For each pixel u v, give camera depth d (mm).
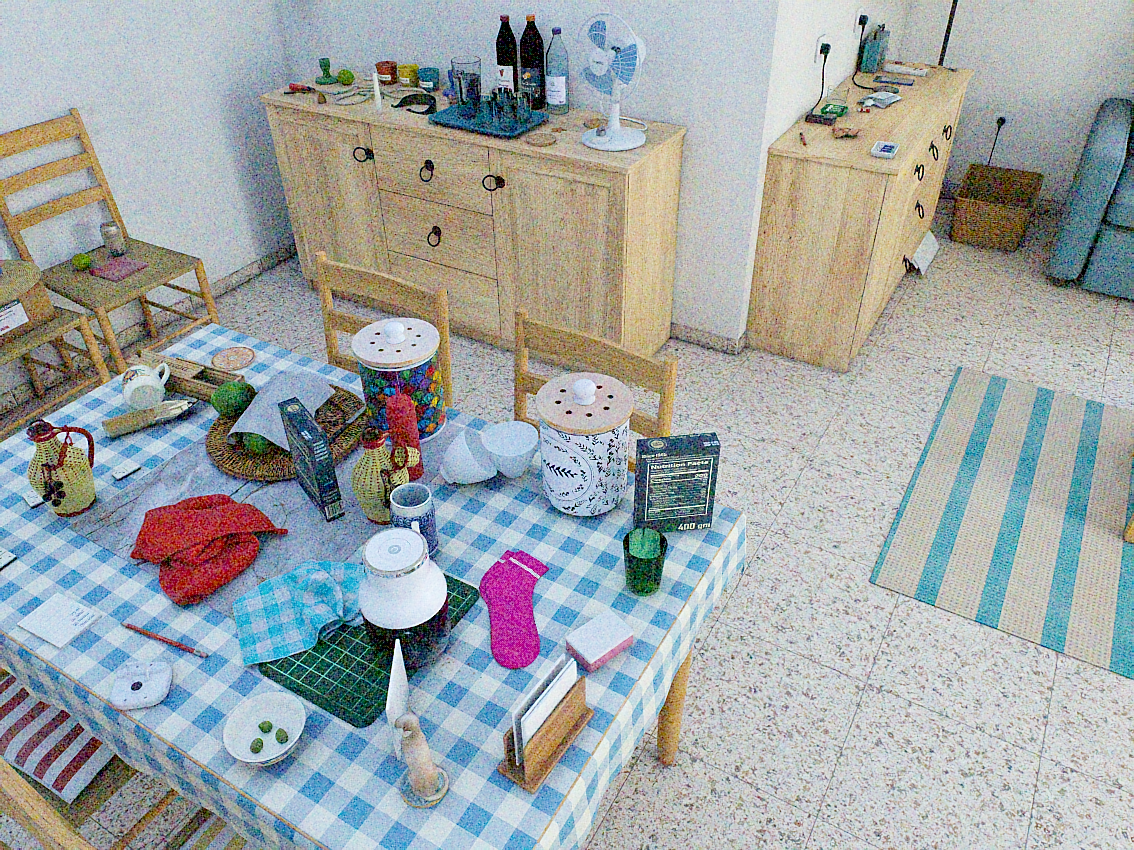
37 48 2880
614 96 2705
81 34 2989
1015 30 4055
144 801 1944
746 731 2062
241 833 1221
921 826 1871
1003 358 3335
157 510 1579
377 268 3541
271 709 1238
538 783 1152
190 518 1512
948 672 2187
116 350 2947
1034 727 2059
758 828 1873
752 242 3126
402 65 3397
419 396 1676
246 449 1734
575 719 1218
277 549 1516
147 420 1786
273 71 3727
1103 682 2156
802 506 2686
